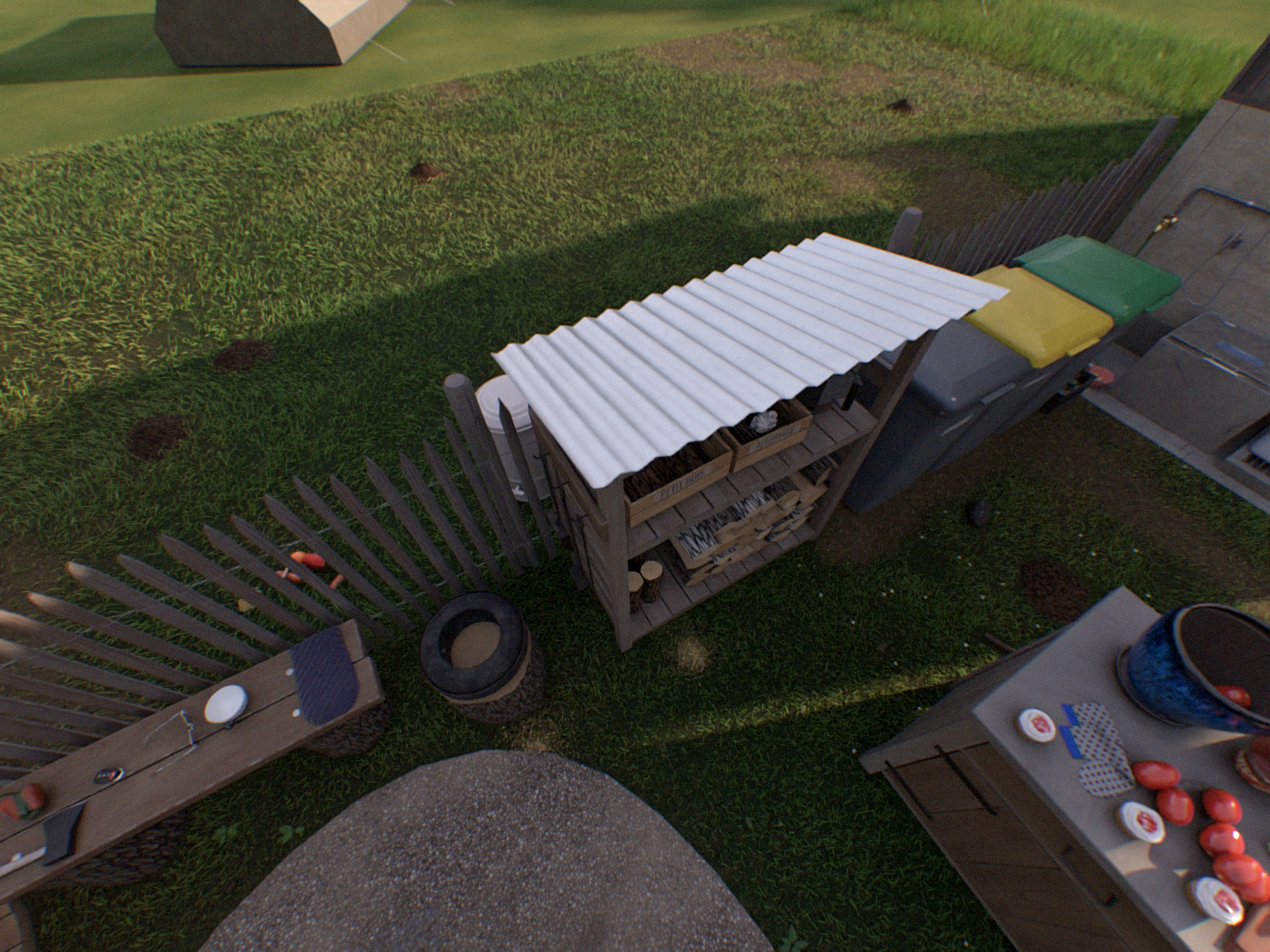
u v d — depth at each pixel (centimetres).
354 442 278.4
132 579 230.1
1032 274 221.9
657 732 190.7
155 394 298.9
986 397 176.4
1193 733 112.2
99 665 207.2
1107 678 119.3
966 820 141.0
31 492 259.7
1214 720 99.1
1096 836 101.2
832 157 493.8
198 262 389.0
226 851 170.0
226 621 154.3
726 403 105.1
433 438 276.3
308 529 145.2
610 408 107.9
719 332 126.9
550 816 174.8
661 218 424.5
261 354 319.8
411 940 156.1
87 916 160.3
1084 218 270.7
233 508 252.9
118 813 140.3
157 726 153.5
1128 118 547.4
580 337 134.6
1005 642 210.0
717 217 421.8
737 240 398.0
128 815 140.0
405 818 174.8
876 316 125.2
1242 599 220.4
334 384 301.3
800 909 160.0
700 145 513.2
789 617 217.0
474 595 172.6
